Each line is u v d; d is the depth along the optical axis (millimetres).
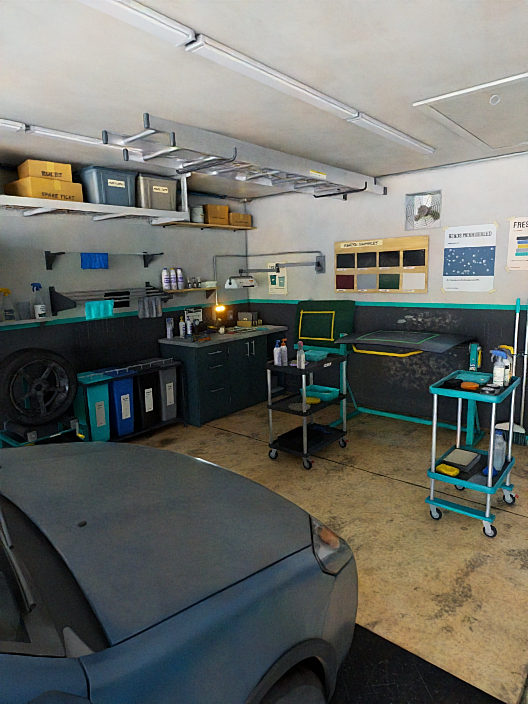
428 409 4653
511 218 3901
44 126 2712
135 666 824
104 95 2274
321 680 1417
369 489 3310
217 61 1872
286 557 1277
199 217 4981
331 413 5056
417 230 4441
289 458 3897
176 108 2489
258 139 3136
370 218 4739
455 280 4281
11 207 3456
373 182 4068
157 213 3926
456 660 1862
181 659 884
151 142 2718
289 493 3291
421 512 2980
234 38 1759
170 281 4918
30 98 2280
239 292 5880
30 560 1086
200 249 5310
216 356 4811
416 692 1725
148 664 838
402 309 4666
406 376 4752
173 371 4630
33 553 1121
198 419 4732
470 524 2824
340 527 2840
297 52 1890
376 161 3921
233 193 5304
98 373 4003
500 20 1693
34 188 3218
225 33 1719
